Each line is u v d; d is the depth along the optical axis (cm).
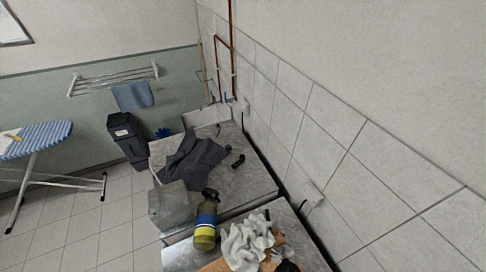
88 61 158.3
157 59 178.5
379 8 36.9
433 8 30.0
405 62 35.6
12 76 145.6
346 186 58.5
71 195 209.9
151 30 161.6
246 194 92.3
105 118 195.9
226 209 87.2
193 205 88.9
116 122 178.2
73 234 180.6
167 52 177.9
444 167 34.7
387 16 36.1
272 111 89.4
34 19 130.6
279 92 78.6
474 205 31.8
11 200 207.3
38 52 142.5
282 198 90.4
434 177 36.0
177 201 74.7
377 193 48.8
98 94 178.2
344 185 59.2
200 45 185.6
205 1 137.6
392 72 38.1
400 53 35.9
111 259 165.1
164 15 158.3
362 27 40.9
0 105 154.4
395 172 42.8
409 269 46.7
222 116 189.7
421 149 37.3
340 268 75.0
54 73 154.6
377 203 49.7
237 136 121.0
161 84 195.7
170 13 159.0
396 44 36.0
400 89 37.6
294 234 78.9
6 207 201.6
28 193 212.9
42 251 170.8
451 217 35.3
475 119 29.3
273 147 100.4
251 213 85.6
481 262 33.2
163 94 203.7
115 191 212.1
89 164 224.7
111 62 165.3
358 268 64.7
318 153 66.5
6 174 193.4
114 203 202.0
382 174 45.9
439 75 31.7
